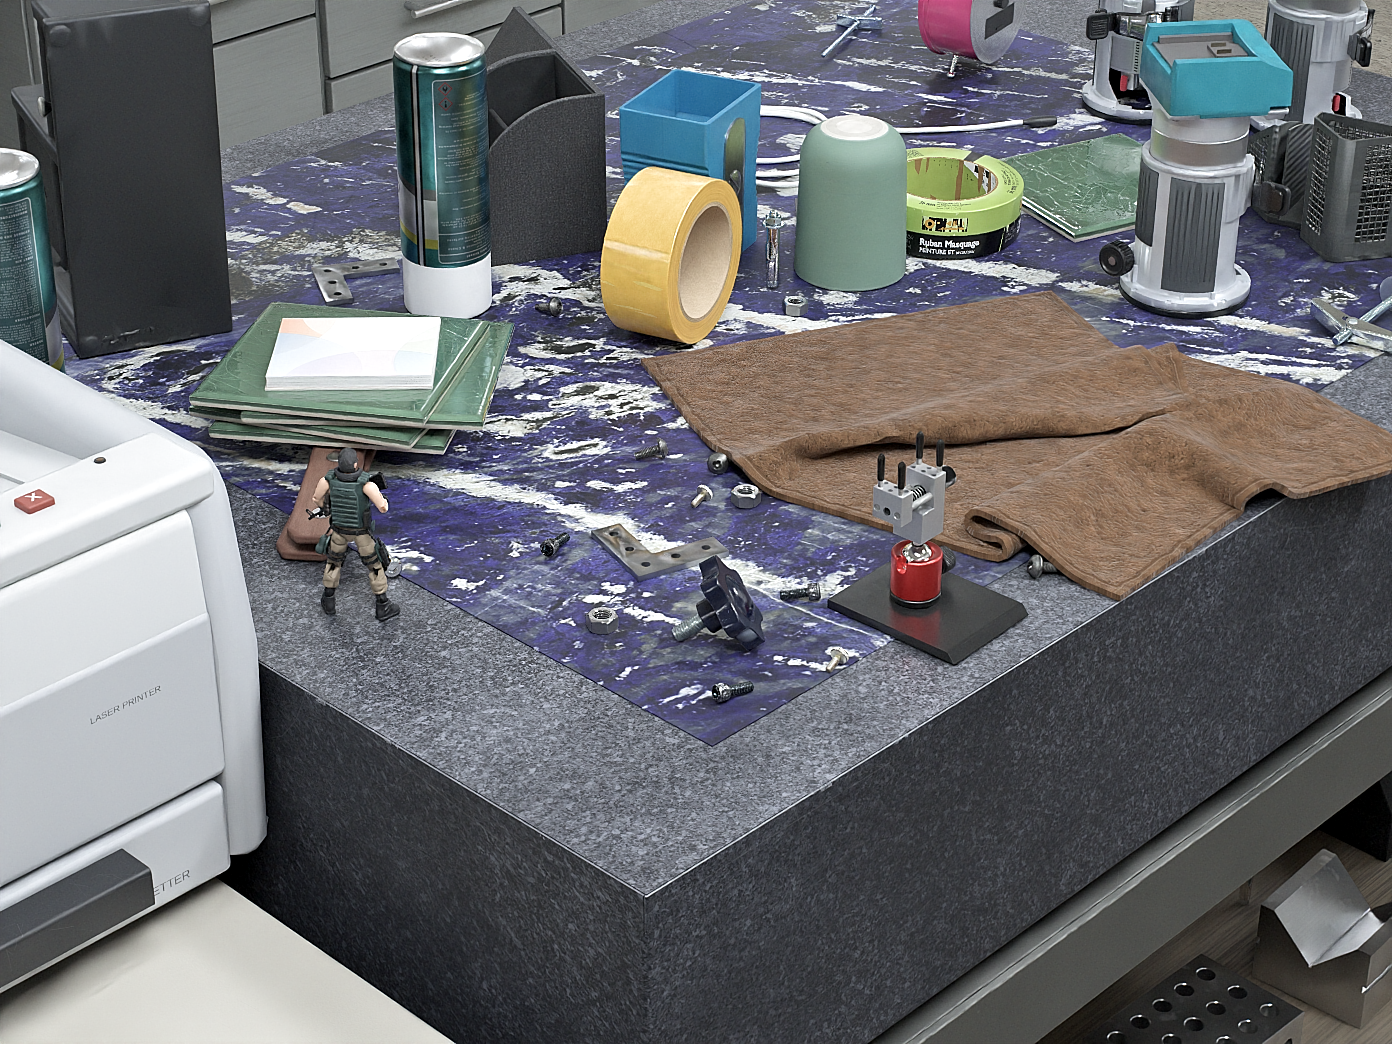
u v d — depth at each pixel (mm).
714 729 1442
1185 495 1653
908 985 1536
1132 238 1997
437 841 1438
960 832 1518
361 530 1512
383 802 1462
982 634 1516
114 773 1435
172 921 1507
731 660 1501
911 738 1446
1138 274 1897
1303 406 1750
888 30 2384
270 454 1708
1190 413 1706
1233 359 1824
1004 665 1498
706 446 1717
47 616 1372
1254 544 1654
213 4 3706
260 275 1940
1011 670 1497
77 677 1394
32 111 1896
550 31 4188
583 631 1527
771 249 1909
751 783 1401
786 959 1432
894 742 1435
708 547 1602
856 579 1576
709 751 1426
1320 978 2243
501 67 1983
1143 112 2185
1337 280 1933
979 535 1604
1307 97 2139
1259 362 1820
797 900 1420
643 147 1898
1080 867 1636
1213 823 1747
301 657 1505
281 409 1650
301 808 1528
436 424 1650
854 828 1436
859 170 1873
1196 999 2190
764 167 2114
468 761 1419
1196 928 2350
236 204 2051
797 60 2319
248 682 1479
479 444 1720
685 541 1614
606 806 1384
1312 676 1778
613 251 1791
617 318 1821
